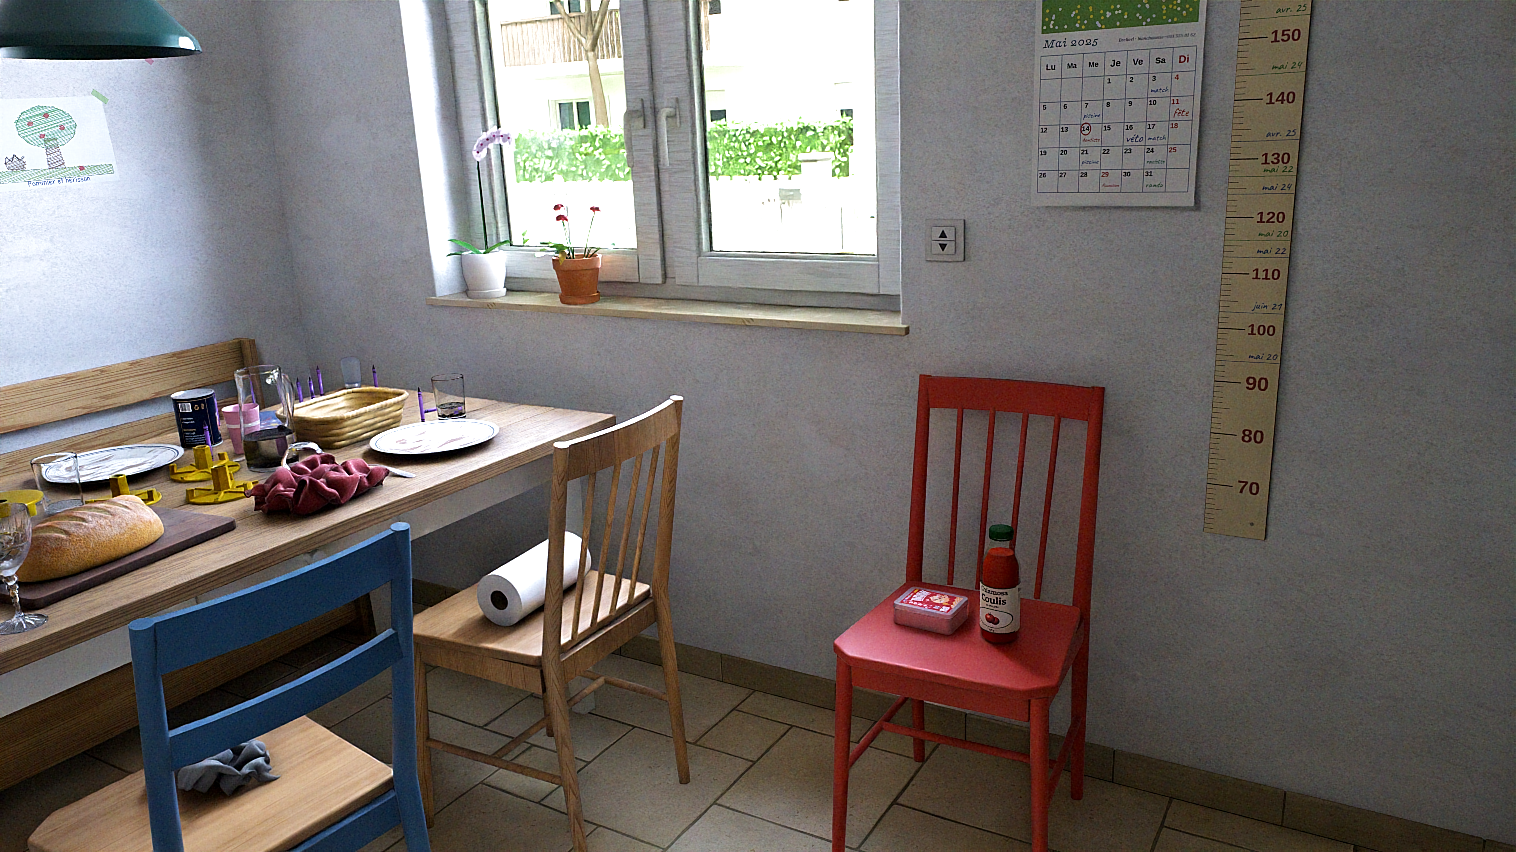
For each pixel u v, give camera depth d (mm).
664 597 2298
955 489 2251
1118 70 1977
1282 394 1985
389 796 1653
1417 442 1894
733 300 2713
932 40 2144
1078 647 2113
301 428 2374
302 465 2080
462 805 2365
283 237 3269
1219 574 2126
